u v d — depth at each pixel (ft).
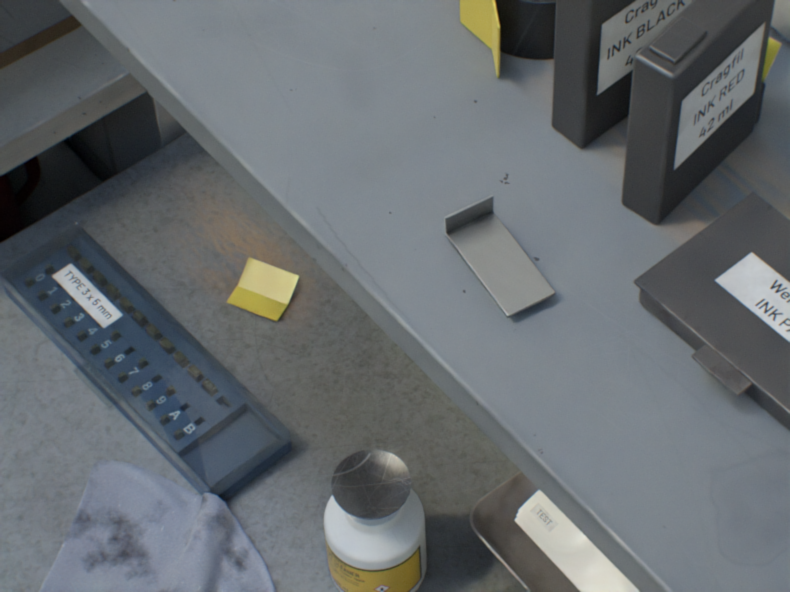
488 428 2.507
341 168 2.714
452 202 2.673
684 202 2.661
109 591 4.190
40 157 6.111
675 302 2.511
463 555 4.219
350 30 2.864
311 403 4.456
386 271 2.609
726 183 2.678
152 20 2.887
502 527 4.244
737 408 2.469
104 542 4.261
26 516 4.308
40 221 4.784
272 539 4.256
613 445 2.443
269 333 4.572
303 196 2.687
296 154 2.731
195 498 4.309
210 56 2.842
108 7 2.904
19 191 5.939
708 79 2.490
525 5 2.735
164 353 4.499
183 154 4.894
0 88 4.773
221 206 4.795
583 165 2.704
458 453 4.367
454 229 2.621
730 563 2.344
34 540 4.273
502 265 2.584
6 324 4.610
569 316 2.558
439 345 2.538
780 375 2.442
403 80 2.804
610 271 2.598
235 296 4.627
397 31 2.860
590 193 2.675
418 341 2.546
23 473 4.372
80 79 4.782
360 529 3.981
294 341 4.557
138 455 4.390
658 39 2.431
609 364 2.513
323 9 2.890
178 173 4.859
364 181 2.699
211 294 4.642
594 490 2.406
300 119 2.768
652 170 2.557
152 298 4.531
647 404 2.476
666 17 2.646
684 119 2.500
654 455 2.433
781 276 2.528
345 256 2.626
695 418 2.462
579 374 2.505
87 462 4.384
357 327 4.574
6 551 4.260
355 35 2.858
